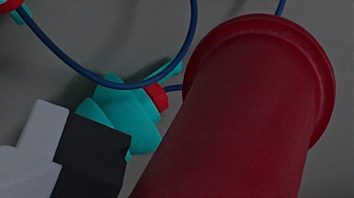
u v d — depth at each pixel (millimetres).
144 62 303
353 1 325
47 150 111
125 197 339
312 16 322
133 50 298
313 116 178
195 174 116
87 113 282
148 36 297
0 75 283
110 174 112
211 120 138
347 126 366
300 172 147
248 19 196
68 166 110
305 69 187
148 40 298
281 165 134
